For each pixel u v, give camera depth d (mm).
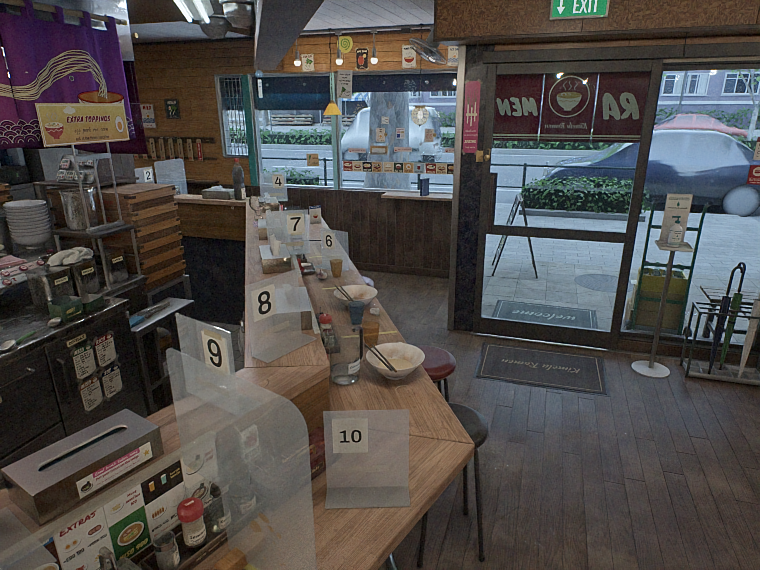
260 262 2474
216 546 1114
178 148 6196
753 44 3111
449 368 2509
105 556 954
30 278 2424
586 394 3406
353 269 3027
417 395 1710
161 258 3115
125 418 1123
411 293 5248
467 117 3811
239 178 4026
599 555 2190
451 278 4244
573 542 2256
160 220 3100
